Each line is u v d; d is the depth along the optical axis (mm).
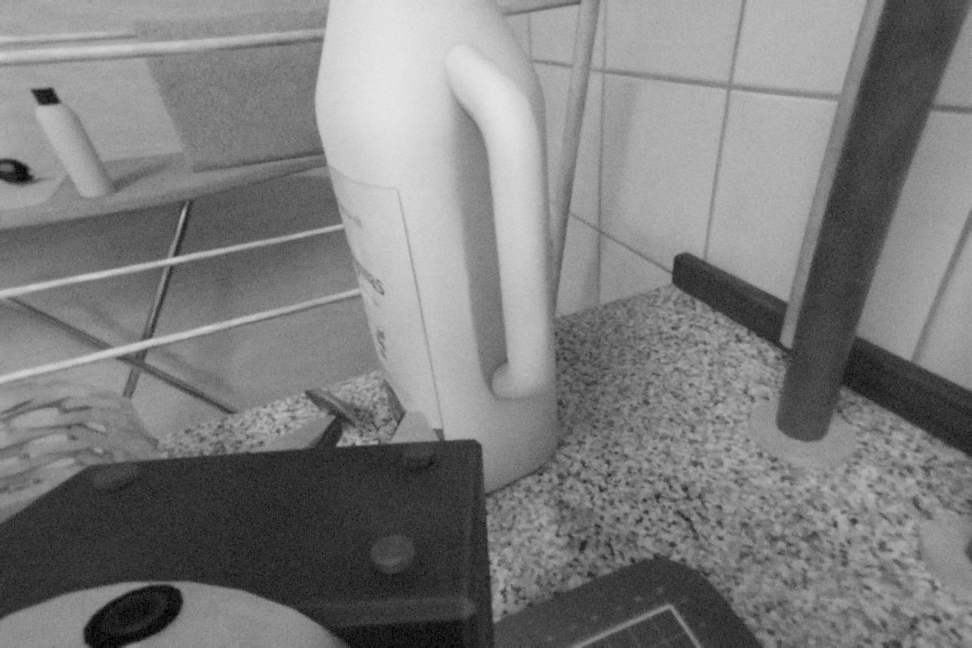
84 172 985
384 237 211
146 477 107
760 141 351
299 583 74
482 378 243
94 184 997
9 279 1331
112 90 1235
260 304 1553
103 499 100
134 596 64
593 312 426
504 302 204
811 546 245
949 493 264
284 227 1480
